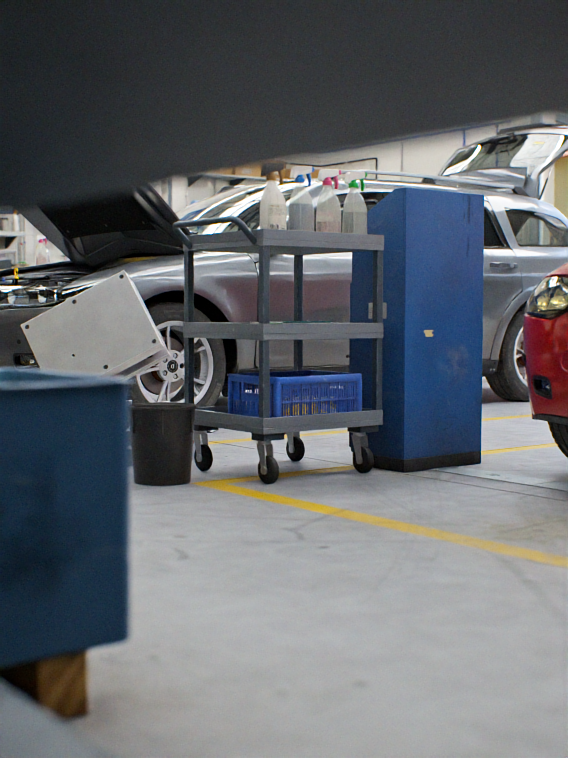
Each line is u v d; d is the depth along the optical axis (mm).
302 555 2792
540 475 4139
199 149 690
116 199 6071
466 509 3435
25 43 413
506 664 1936
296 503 3537
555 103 532
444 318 4285
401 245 4161
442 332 4283
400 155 12713
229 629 2146
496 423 6017
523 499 3617
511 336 7266
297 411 3972
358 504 3521
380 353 4158
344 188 6661
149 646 2036
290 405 3951
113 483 1688
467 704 1739
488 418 6291
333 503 3538
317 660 1957
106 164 762
